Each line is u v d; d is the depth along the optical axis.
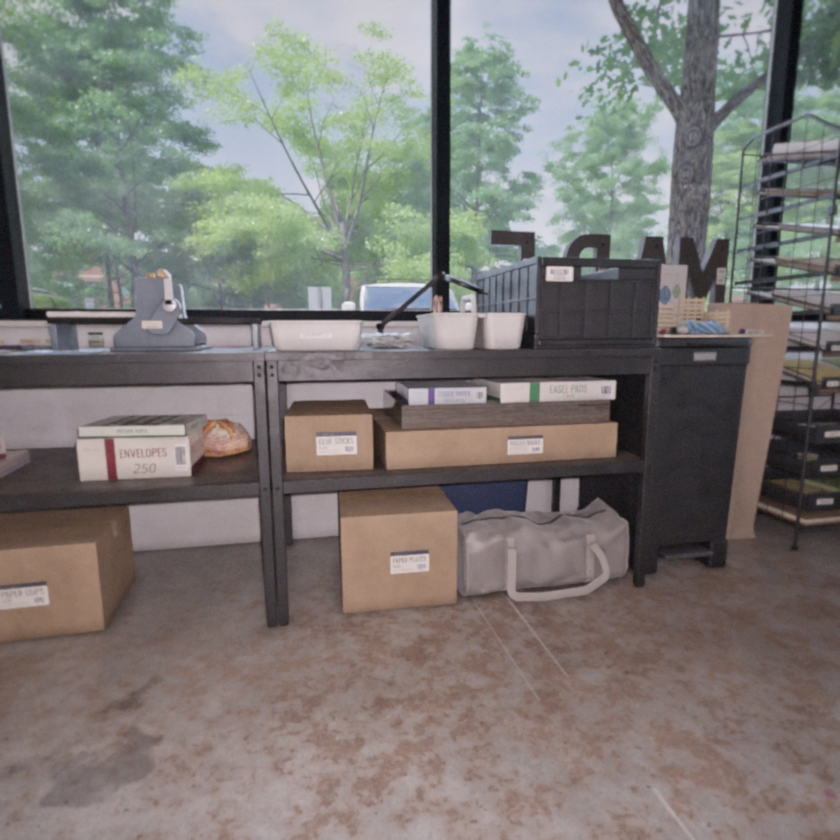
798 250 29.605
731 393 1.913
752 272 2.742
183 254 24.989
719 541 2.018
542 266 1.653
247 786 1.062
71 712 1.270
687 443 1.912
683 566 2.050
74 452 1.959
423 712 1.267
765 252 2.662
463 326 1.652
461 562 1.792
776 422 2.303
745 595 1.824
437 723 1.231
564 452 1.818
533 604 1.767
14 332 1.991
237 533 2.273
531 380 1.873
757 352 2.178
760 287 2.509
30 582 1.548
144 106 22.755
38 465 1.768
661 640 1.560
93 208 24.977
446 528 1.723
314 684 1.368
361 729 1.213
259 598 1.811
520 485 2.149
